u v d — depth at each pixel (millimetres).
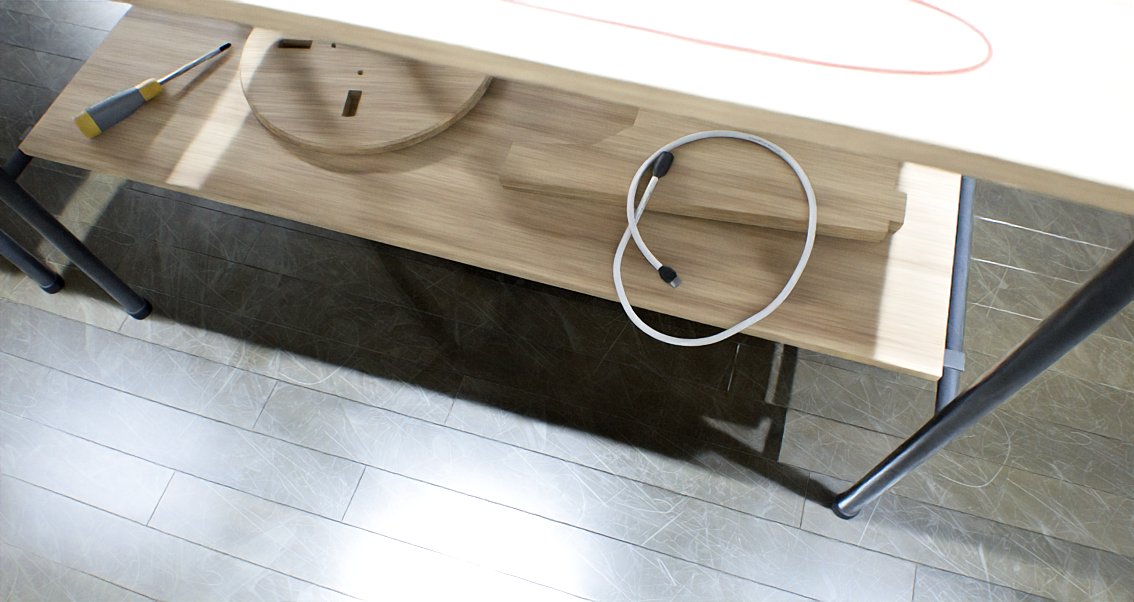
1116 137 354
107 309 1190
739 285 777
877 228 770
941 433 715
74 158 871
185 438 1091
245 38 952
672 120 840
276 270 1216
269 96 886
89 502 1050
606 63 381
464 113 882
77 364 1147
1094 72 373
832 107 365
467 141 870
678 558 1005
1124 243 1211
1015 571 987
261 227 1254
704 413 1093
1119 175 344
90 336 1168
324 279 1207
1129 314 1153
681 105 383
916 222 808
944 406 733
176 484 1060
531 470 1059
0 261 1236
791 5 397
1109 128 357
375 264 1218
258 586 997
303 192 841
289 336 1162
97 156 871
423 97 881
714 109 379
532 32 391
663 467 1058
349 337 1159
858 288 773
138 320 1180
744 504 1033
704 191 795
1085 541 1002
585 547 1011
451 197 835
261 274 1213
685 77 375
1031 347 557
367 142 852
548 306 1177
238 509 1043
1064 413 1084
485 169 851
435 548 1015
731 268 787
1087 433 1069
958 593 977
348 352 1148
